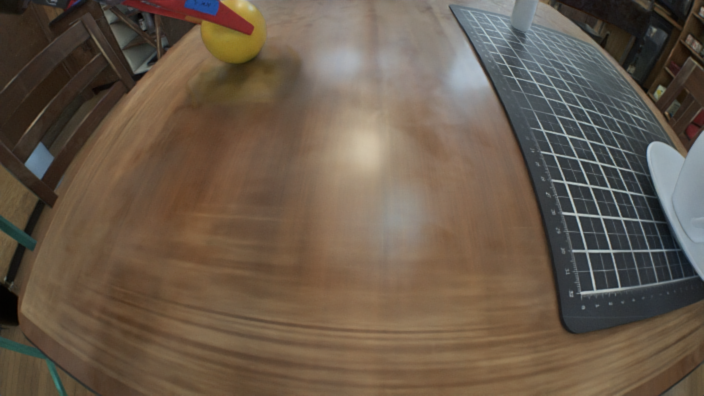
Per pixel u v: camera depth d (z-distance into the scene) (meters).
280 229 0.141
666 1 0.802
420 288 0.121
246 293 0.122
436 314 0.113
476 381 0.094
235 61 0.225
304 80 0.217
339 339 0.110
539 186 0.144
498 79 0.210
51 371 0.456
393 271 0.126
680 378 0.058
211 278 0.126
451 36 0.269
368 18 0.299
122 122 0.211
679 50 0.962
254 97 0.208
